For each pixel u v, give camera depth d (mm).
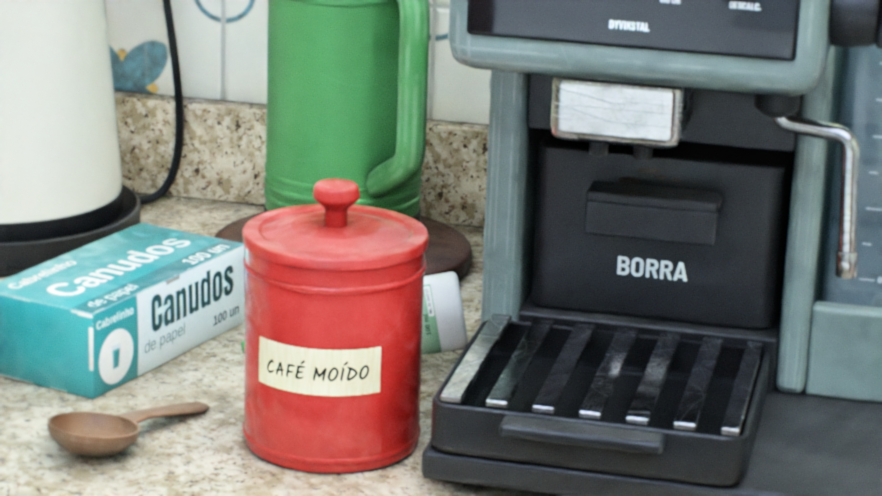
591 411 1082
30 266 1411
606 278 1207
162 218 1541
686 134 1166
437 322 1266
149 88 1584
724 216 1181
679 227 1166
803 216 1164
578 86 1071
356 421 1127
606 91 1069
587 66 1050
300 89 1383
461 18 1057
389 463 1145
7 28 1386
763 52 1025
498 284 1214
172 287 1269
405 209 1421
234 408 1216
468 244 1463
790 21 1018
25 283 1248
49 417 1145
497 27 1050
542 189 1201
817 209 1164
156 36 1571
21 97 1397
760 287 1188
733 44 1027
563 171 1195
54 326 1219
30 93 1399
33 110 1402
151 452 1155
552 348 1212
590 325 1200
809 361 1191
